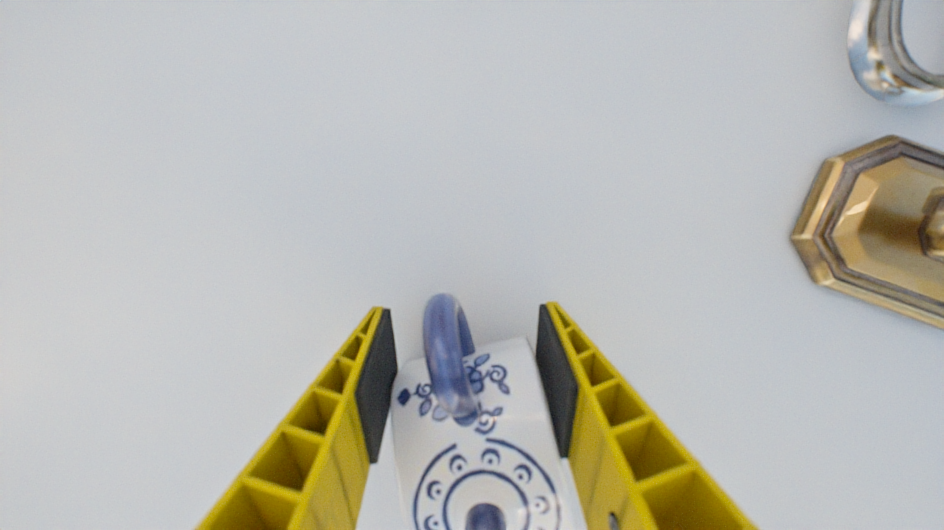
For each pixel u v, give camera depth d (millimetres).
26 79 119
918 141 103
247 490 55
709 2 104
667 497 56
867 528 112
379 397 86
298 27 112
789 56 104
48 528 131
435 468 85
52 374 126
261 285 119
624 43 106
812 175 106
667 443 60
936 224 83
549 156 110
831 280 102
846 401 109
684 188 108
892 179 96
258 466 58
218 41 114
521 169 111
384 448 120
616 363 113
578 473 75
